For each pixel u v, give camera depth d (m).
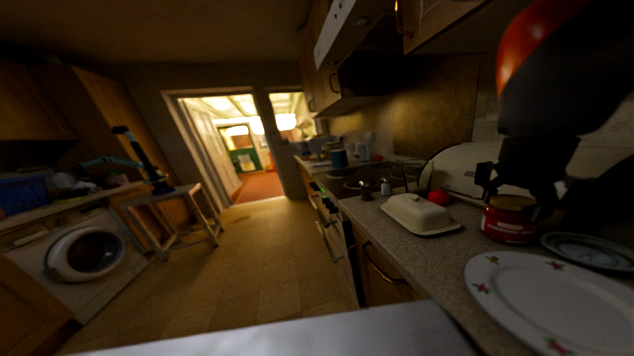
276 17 1.421
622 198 0.330
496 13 0.370
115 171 1.715
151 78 1.964
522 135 0.243
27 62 1.629
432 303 0.210
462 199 0.504
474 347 0.198
